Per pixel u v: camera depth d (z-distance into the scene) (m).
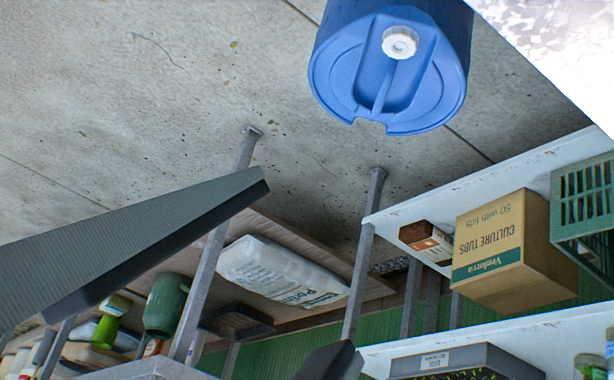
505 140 1.724
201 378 1.501
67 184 2.481
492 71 1.522
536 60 0.324
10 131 2.228
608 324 1.145
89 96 1.952
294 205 2.255
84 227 0.050
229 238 2.081
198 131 1.989
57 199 2.614
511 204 1.553
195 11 1.557
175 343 1.545
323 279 2.085
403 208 1.747
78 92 1.946
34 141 2.253
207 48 1.660
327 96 1.154
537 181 1.521
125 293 2.752
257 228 1.979
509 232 1.512
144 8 1.584
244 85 1.755
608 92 0.332
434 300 2.243
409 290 2.144
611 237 1.556
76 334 3.261
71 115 2.062
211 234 1.719
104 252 0.051
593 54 0.314
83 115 2.047
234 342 2.936
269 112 1.834
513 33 0.313
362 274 1.763
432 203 1.696
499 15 0.305
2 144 2.319
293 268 2.029
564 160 1.435
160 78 1.806
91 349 3.087
